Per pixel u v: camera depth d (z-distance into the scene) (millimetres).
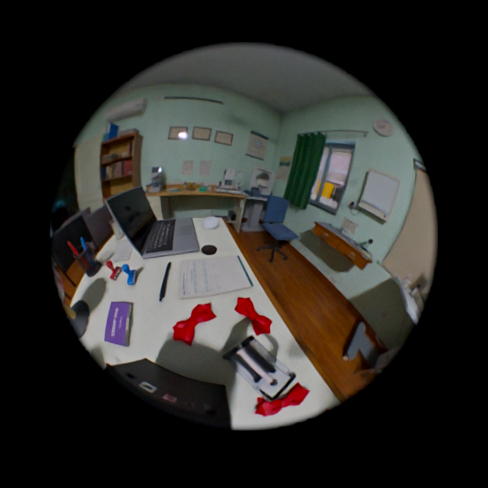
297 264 1562
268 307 237
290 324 196
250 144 1669
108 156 489
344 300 872
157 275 240
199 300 221
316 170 1179
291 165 1627
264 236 2197
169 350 98
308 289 1131
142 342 83
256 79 484
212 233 509
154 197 1126
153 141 952
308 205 1467
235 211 2196
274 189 2167
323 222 1151
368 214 663
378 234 564
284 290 1099
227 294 255
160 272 253
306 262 1546
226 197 2160
